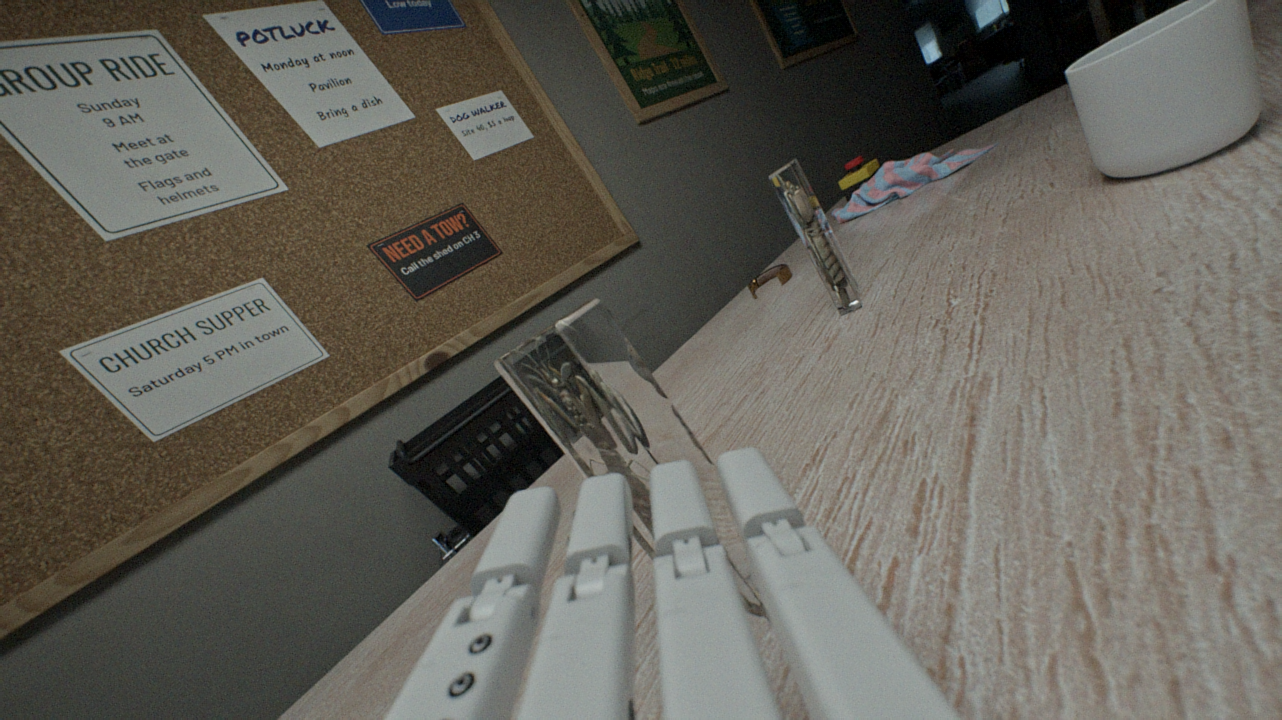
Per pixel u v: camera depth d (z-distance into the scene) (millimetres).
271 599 635
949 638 128
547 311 966
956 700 115
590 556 81
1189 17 240
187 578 589
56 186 563
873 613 56
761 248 1475
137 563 565
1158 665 100
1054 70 4864
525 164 974
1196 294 186
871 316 354
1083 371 184
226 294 645
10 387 519
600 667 54
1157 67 255
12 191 541
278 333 674
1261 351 149
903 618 140
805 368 341
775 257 1516
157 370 592
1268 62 341
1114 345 187
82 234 570
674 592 66
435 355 796
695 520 84
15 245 537
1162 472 134
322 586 670
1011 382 203
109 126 599
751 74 1595
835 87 1996
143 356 586
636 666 184
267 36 722
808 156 1756
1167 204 254
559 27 1101
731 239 1386
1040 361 204
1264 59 350
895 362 274
